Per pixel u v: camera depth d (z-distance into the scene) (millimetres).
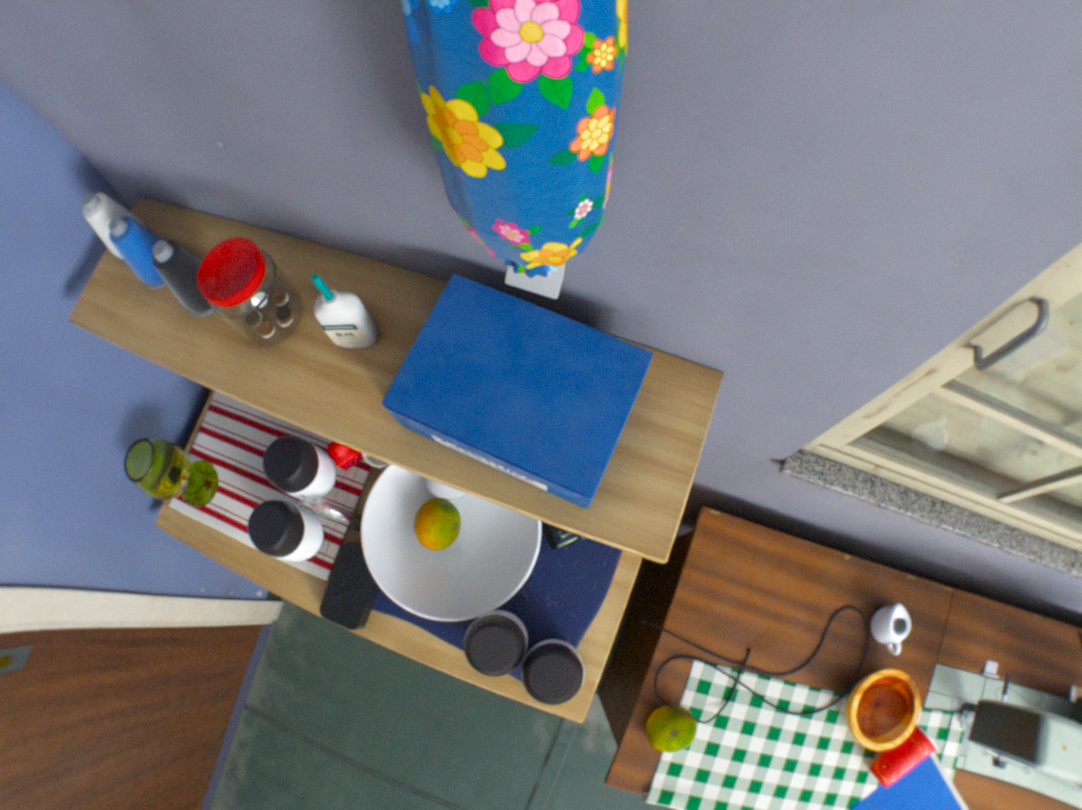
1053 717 679
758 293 458
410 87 369
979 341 426
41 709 832
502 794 1534
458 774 1552
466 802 1526
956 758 868
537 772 1554
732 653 951
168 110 473
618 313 578
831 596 975
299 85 396
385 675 1641
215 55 380
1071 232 259
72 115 532
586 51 211
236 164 542
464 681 1637
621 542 562
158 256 543
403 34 322
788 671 938
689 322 543
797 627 961
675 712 875
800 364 536
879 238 344
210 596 1303
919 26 204
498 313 554
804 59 249
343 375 615
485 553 952
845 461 773
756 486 954
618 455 587
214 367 620
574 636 927
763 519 1149
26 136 550
